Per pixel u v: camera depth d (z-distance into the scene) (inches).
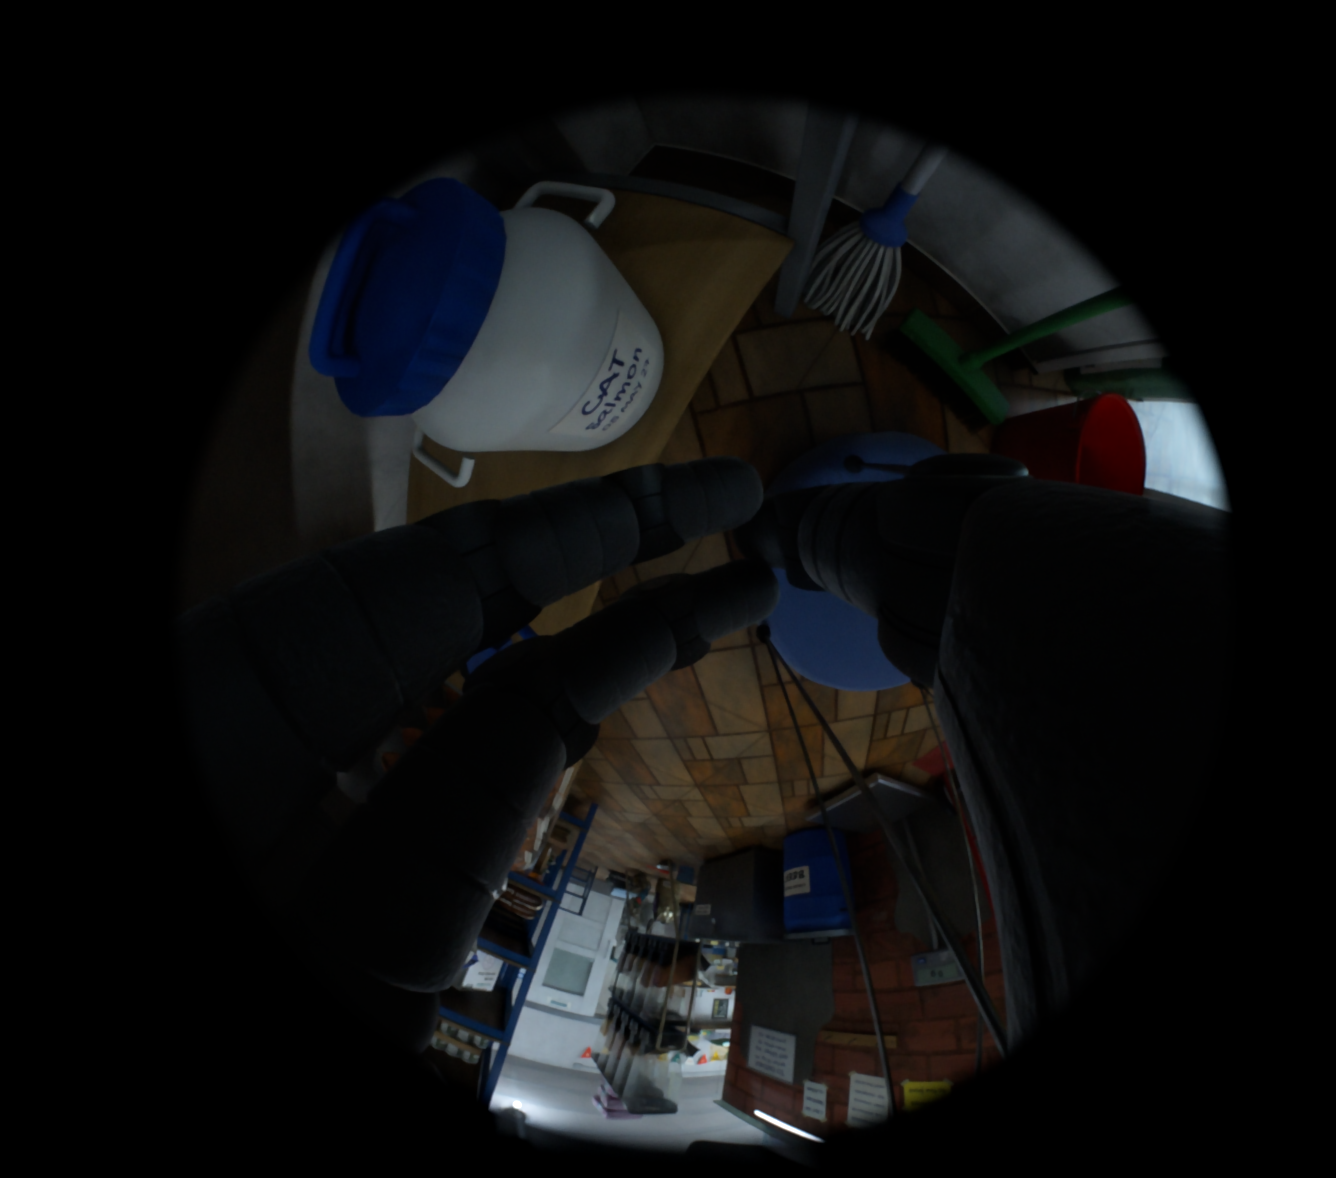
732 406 19.05
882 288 9.05
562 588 2.01
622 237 7.17
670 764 42.90
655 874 91.93
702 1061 49.83
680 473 2.45
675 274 8.48
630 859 82.78
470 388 4.85
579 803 59.25
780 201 8.48
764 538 3.00
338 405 7.00
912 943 24.64
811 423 18.84
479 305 2.99
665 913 82.26
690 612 2.89
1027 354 9.24
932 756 35.65
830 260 8.62
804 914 35.28
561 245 3.27
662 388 11.84
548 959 77.64
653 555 2.50
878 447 13.68
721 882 57.51
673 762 42.46
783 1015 27.69
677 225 6.74
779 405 18.52
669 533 2.55
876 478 14.29
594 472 14.39
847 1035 16.54
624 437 13.30
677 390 11.84
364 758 20.26
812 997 28.04
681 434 20.62
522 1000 18.28
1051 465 9.96
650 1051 24.39
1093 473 9.96
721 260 7.88
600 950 93.62
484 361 4.42
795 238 6.62
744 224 6.49
